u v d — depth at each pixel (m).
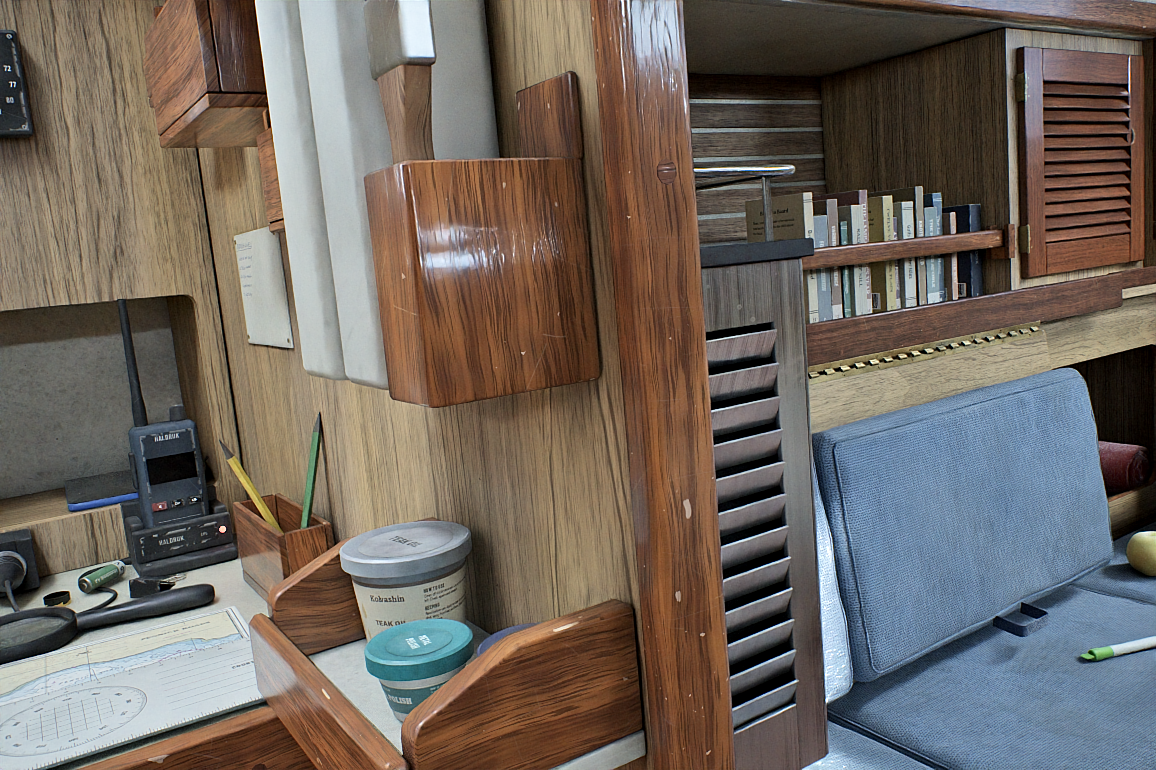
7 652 0.703
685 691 0.388
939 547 1.298
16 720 0.593
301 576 0.529
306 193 0.469
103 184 0.929
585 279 0.394
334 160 0.426
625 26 0.349
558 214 0.384
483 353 0.370
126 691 0.622
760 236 1.629
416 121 0.360
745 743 0.616
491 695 0.372
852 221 1.597
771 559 0.659
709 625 0.393
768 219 0.632
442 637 0.454
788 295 0.608
